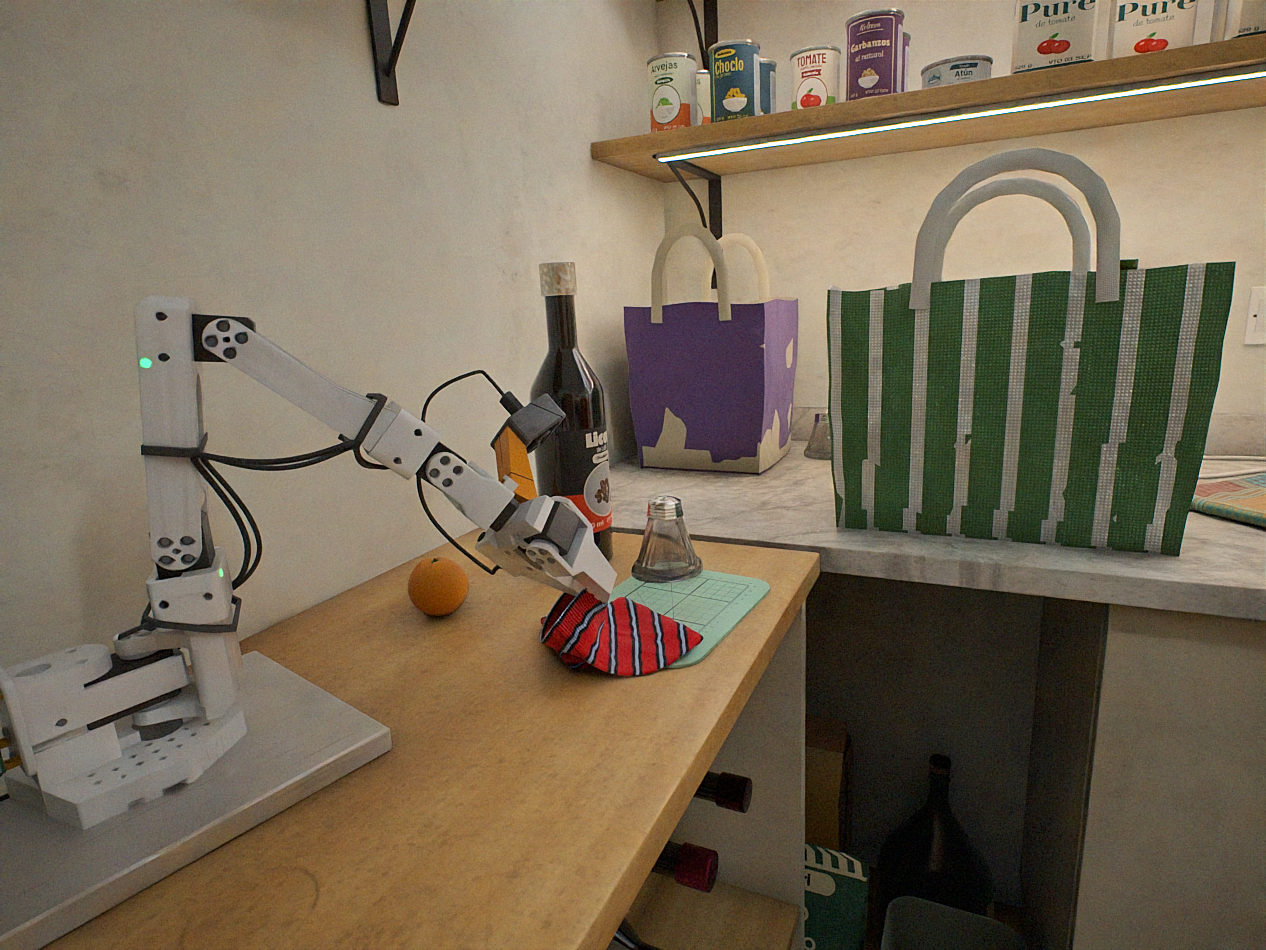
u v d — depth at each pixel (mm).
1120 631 666
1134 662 667
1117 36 860
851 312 734
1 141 435
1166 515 668
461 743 436
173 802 371
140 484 519
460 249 821
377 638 585
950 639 1293
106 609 502
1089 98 828
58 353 468
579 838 353
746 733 798
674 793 385
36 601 464
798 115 939
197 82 540
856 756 1425
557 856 342
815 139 1015
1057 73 814
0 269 438
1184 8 827
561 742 432
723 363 1036
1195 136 990
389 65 694
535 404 513
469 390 850
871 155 1153
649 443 1127
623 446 1232
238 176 574
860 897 1025
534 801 381
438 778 404
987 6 1055
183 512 376
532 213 948
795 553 731
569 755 419
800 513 865
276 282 610
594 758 415
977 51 1073
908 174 1149
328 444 668
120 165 495
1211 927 692
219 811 362
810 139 971
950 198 671
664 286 1354
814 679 1425
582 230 1068
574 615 512
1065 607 941
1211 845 676
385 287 721
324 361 659
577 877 329
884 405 746
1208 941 696
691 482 1040
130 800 367
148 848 339
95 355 488
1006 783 1310
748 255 1287
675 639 531
